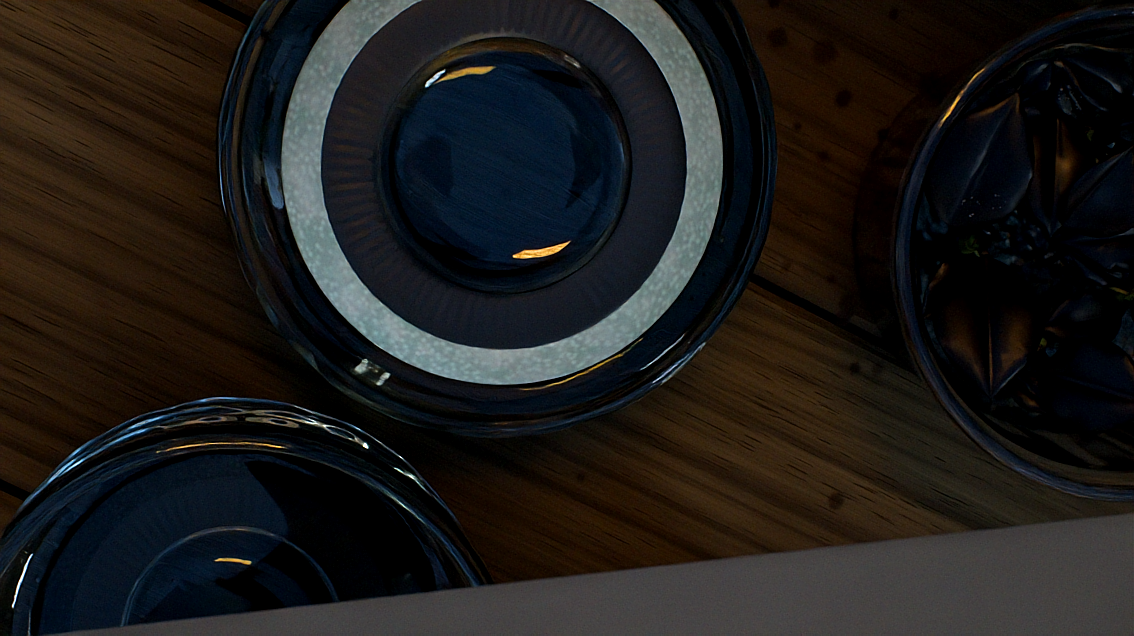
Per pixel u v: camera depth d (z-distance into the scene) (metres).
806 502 0.559
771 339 0.554
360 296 0.471
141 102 0.532
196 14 0.531
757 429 0.556
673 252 0.477
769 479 0.558
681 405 0.553
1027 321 0.508
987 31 0.553
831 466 0.559
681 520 0.556
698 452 0.555
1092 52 0.513
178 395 0.540
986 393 0.507
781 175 0.551
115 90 0.531
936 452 0.561
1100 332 0.525
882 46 0.551
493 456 0.550
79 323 0.536
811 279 0.555
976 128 0.504
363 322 0.474
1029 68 0.516
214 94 0.533
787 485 0.558
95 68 0.530
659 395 0.552
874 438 0.559
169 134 0.533
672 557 0.557
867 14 0.549
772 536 0.559
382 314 0.472
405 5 0.466
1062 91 0.518
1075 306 0.523
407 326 0.472
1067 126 0.516
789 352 0.555
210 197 0.536
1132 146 0.501
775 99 0.549
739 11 0.546
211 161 0.535
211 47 0.532
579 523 0.554
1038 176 0.515
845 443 0.559
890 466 0.560
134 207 0.534
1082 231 0.508
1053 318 0.523
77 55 0.529
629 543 0.556
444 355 0.475
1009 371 0.507
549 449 0.551
